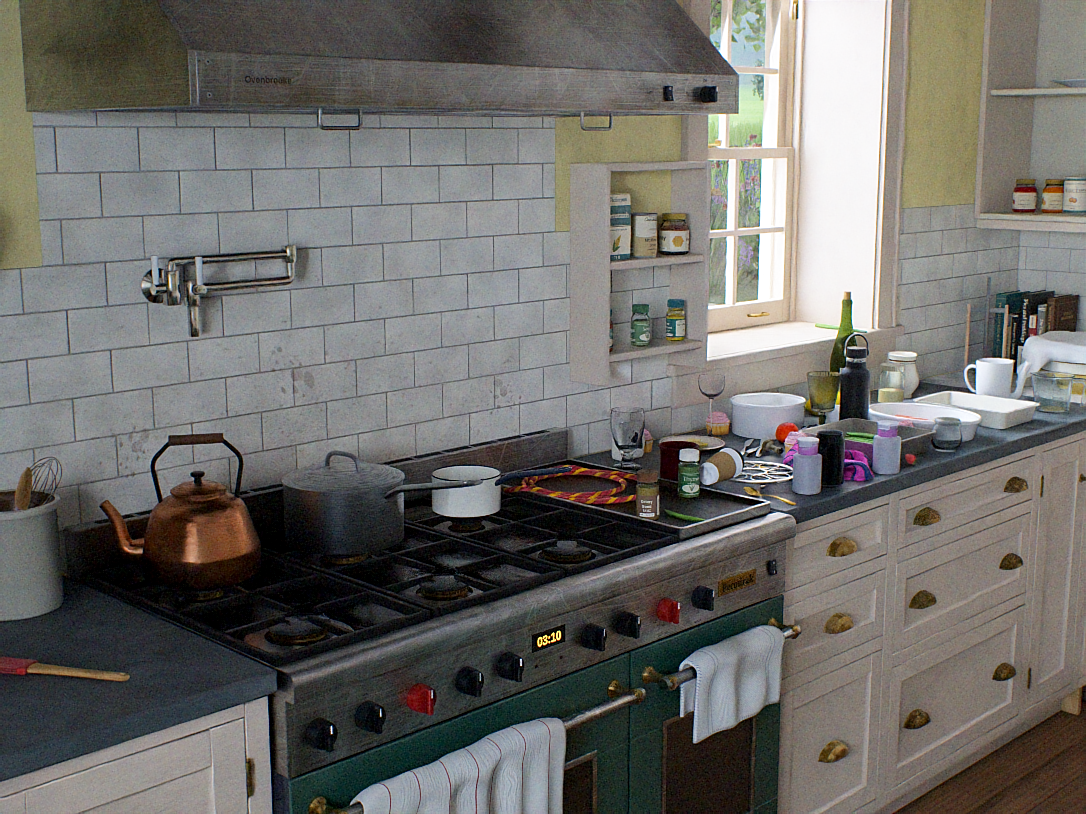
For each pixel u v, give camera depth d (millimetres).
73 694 1933
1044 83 4638
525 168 3123
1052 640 3933
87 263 2432
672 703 2671
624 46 2637
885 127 4082
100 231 2437
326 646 2105
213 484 2404
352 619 2331
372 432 2918
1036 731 4035
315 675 2033
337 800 2120
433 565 2625
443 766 2179
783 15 4230
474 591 2462
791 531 2835
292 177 2697
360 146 2800
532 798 2328
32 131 2329
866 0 4062
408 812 2121
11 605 2222
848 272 4228
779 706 2929
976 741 3666
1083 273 4631
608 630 2511
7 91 2291
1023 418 3726
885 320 4216
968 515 3473
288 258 2643
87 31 2140
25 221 2341
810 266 4321
